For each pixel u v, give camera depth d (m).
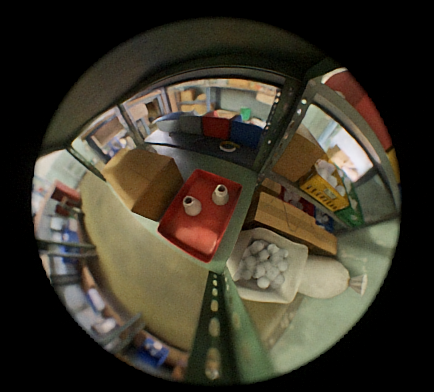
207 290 0.112
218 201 0.270
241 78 0.223
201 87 1.094
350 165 0.632
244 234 0.382
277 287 0.291
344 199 0.176
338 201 0.206
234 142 0.436
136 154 0.238
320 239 0.327
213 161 0.368
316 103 0.145
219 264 0.218
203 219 0.266
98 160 1.395
